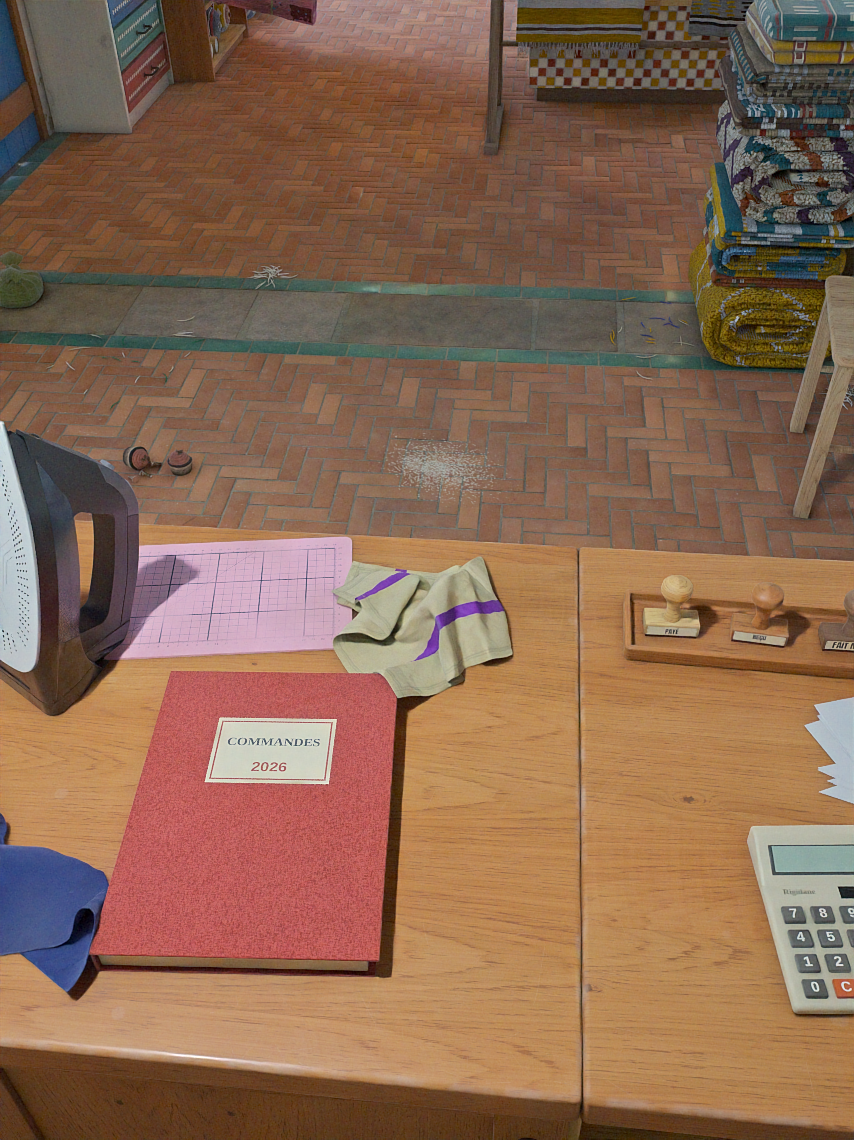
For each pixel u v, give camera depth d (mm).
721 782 977
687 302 3602
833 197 2922
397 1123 907
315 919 852
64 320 3591
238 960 840
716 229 3138
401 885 903
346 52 5791
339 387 3239
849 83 2752
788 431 3018
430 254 3917
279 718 1009
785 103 2795
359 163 4593
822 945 839
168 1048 803
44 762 1009
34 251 3996
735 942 858
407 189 4367
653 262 3827
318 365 3339
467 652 1094
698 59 4917
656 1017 814
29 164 4653
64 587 992
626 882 901
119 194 4387
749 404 3125
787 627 1091
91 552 1239
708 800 962
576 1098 772
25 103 4661
